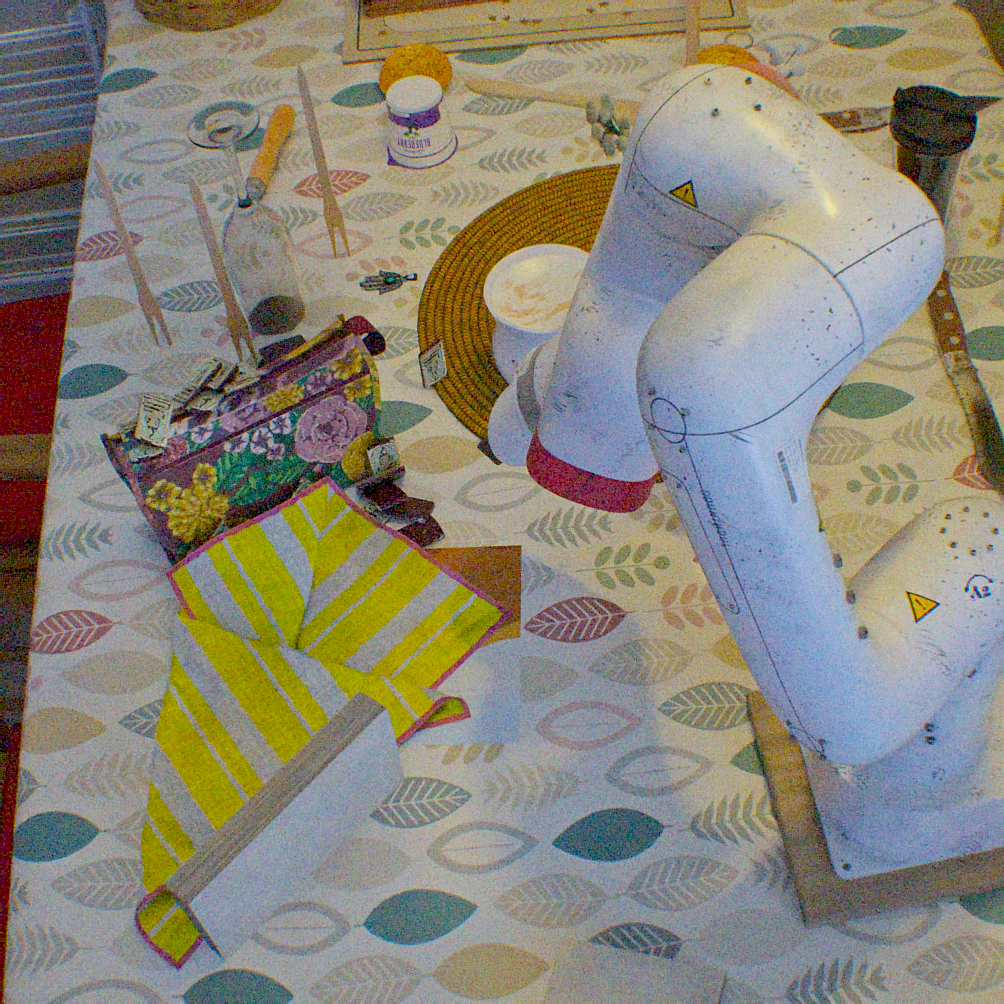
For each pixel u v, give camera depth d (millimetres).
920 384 1227
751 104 698
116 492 1234
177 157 1489
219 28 1619
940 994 925
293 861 981
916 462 1180
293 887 1005
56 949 996
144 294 1279
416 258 1368
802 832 986
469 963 971
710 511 677
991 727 935
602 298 803
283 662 1103
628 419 817
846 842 973
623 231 771
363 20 1593
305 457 1172
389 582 1155
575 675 1095
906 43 1497
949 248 1317
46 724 1106
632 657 1099
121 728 1100
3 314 1815
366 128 1487
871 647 719
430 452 1231
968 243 1319
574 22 1556
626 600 1129
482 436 1231
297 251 1389
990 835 951
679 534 1160
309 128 1257
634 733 1062
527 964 967
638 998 925
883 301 672
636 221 754
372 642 1125
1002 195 1350
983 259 1305
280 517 1163
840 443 1198
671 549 1153
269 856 950
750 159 690
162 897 1015
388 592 1150
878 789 919
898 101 1194
